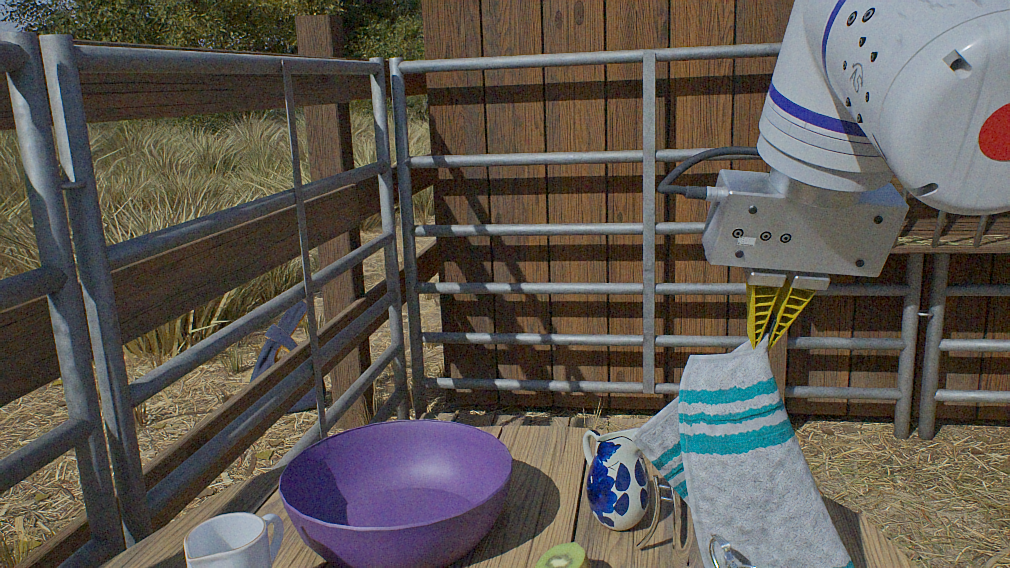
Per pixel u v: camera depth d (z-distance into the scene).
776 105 0.542
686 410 0.703
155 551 0.900
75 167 1.123
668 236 2.569
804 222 0.588
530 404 2.767
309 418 2.820
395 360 2.606
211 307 3.629
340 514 0.954
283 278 4.418
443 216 2.658
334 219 2.368
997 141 0.366
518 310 2.692
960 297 2.438
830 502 0.941
